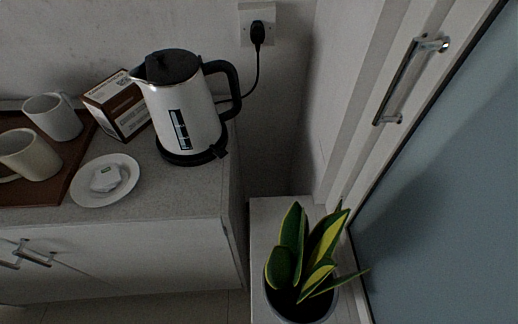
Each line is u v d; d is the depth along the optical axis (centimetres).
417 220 34.8
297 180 99.1
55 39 65.9
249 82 77.3
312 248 37.5
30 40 66.0
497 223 23.8
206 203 56.8
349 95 42.2
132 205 56.9
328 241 30.3
